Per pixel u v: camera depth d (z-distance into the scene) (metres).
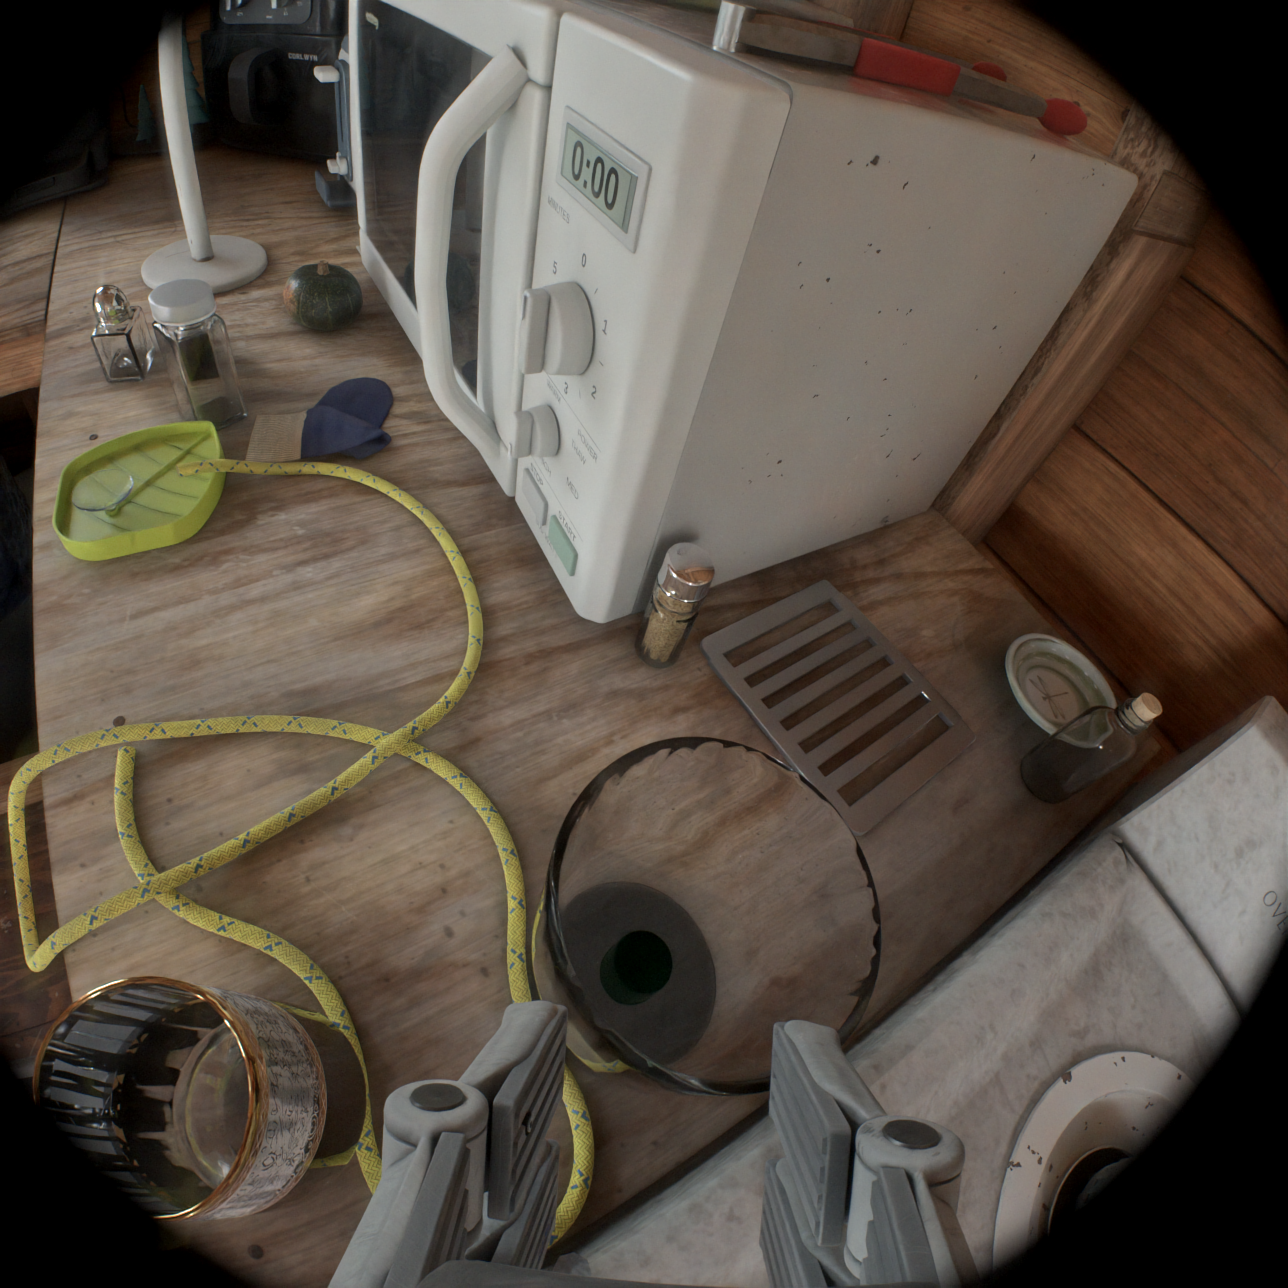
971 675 0.468
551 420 0.359
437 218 0.326
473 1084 0.099
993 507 0.642
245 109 0.731
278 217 0.727
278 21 0.685
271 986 0.277
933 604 0.506
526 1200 0.109
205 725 0.336
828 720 0.414
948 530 0.570
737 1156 0.251
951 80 0.266
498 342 0.397
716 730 0.401
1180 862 0.350
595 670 0.412
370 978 0.287
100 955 0.267
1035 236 0.323
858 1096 0.099
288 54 0.720
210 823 0.314
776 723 0.406
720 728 0.403
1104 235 0.355
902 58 0.248
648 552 0.376
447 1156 0.078
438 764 0.347
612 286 0.272
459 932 0.307
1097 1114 0.292
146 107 0.771
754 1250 0.225
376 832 0.328
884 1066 0.274
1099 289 0.407
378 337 0.597
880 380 0.358
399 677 0.385
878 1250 0.070
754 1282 0.225
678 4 0.320
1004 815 0.399
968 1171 0.260
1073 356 0.465
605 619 0.411
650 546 0.372
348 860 0.317
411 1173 0.073
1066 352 0.454
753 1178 0.239
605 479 0.328
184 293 0.413
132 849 0.291
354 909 0.304
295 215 0.736
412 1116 0.086
